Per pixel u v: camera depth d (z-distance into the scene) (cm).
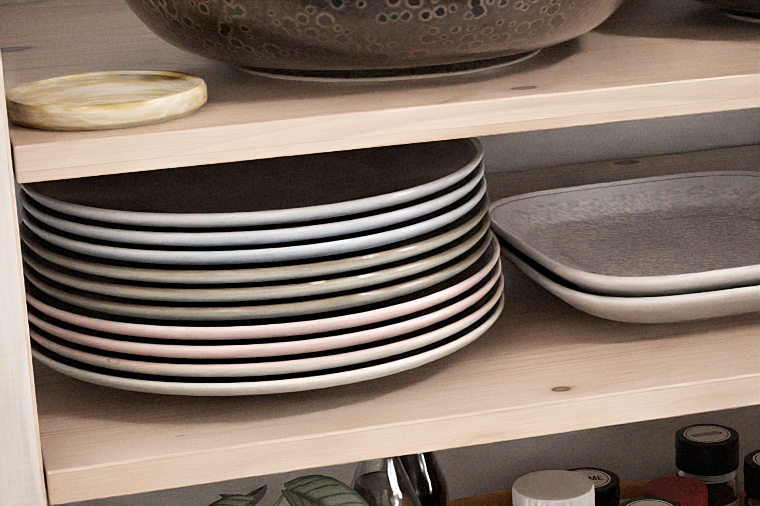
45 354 101.5
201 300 94.6
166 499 147.8
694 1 119.6
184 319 95.1
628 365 101.6
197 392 95.3
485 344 106.2
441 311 98.4
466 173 100.6
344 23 91.8
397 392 99.2
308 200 101.7
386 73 97.9
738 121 152.3
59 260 98.0
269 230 93.6
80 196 102.1
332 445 94.2
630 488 146.4
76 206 96.4
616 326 108.2
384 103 92.1
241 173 108.7
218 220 93.5
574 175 144.2
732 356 102.2
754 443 160.1
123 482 91.9
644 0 121.0
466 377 101.0
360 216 100.1
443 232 100.9
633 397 97.9
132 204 102.1
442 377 101.2
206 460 92.7
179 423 96.3
